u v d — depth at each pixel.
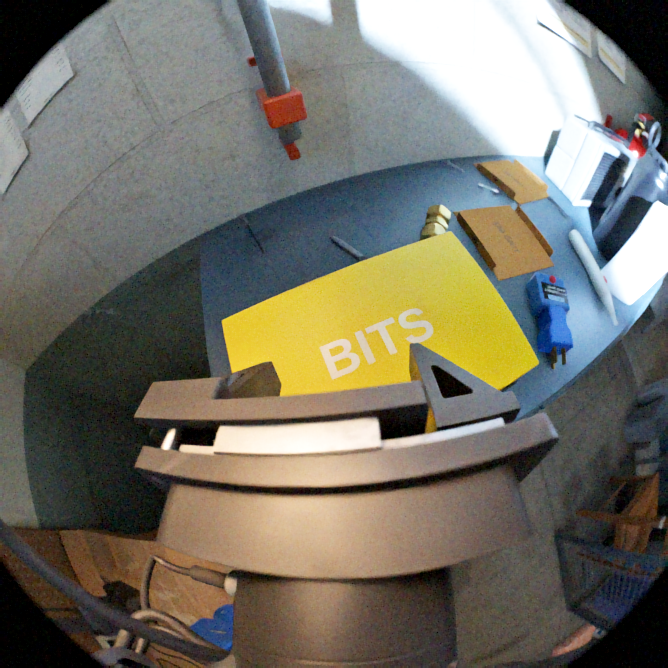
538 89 0.189
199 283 0.417
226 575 0.053
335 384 0.175
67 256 0.226
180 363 0.630
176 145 0.201
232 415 0.060
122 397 0.670
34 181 0.103
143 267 0.329
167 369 0.630
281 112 0.156
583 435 0.944
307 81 0.188
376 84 0.207
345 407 0.057
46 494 0.242
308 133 0.254
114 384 0.582
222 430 0.060
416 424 0.060
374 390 0.060
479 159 0.333
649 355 0.953
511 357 0.163
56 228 0.180
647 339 1.001
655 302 0.878
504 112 0.250
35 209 0.132
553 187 0.297
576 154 0.207
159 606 0.218
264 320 0.201
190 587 0.254
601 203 0.258
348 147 0.288
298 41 0.137
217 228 0.329
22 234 0.137
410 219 0.287
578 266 0.235
